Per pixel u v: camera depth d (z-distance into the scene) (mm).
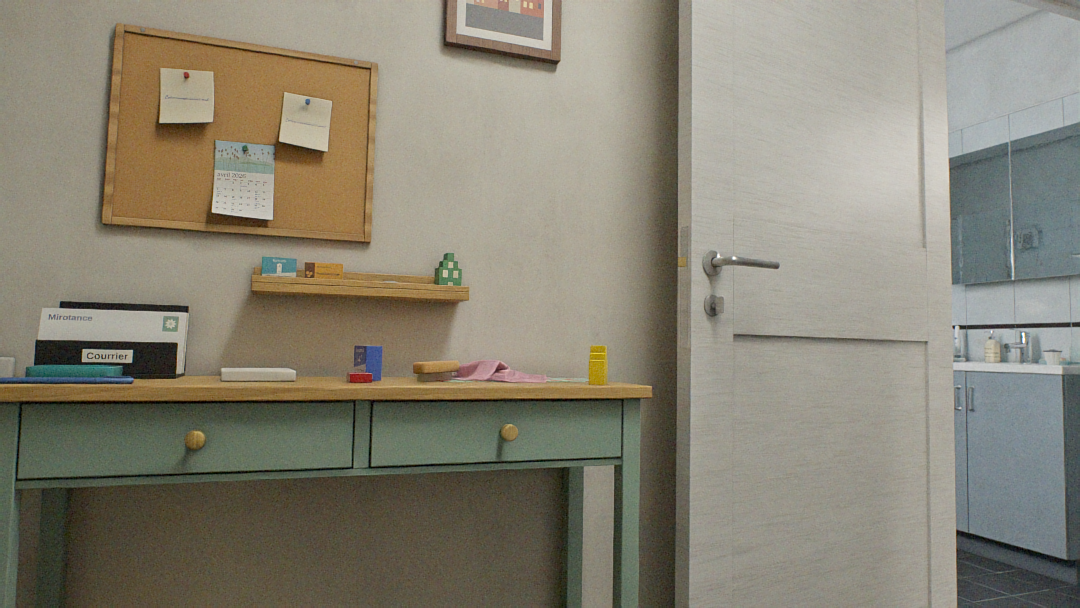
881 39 1705
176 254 1238
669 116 1619
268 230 1283
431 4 1432
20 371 1145
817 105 1563
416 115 1408
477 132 1451
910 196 1734
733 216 1408
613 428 1193
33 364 1152
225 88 1275
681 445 1327
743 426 1393
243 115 1283
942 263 1777
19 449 893
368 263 1357
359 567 1317
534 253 1480
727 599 1335
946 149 1815
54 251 1172
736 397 1386
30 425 899
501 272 1452
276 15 1323
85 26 1208
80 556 1160
